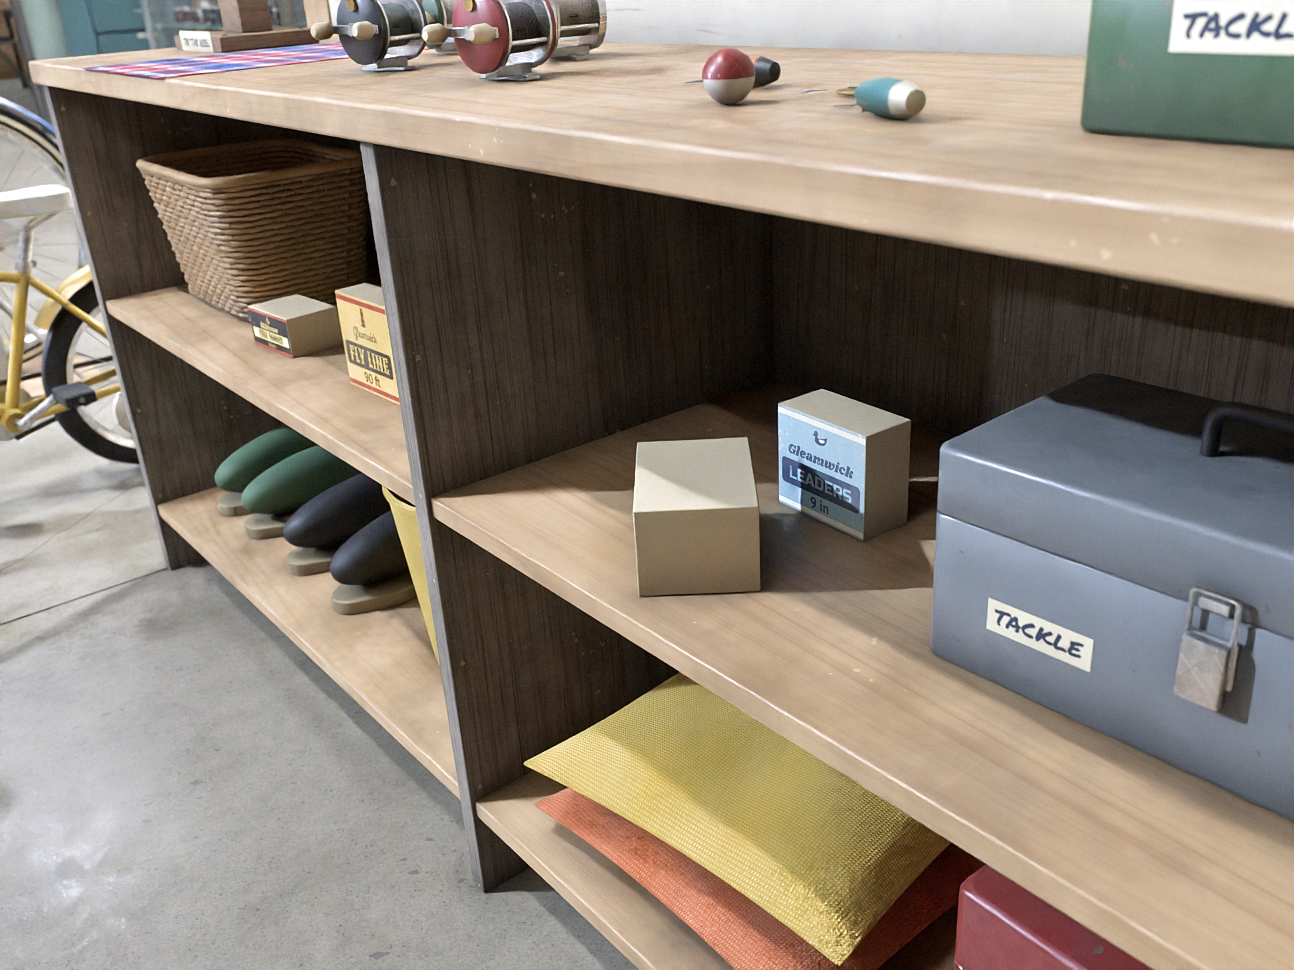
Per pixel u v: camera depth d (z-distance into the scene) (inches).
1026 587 27.47
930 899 38.50
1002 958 30.98
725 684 30.31
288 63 51.31
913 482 40.24
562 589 35.70
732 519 33.08
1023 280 39.39
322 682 63.82
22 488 90.85
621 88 34.80
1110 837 24.14
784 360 49.80
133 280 70.09
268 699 62.62
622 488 41.13
